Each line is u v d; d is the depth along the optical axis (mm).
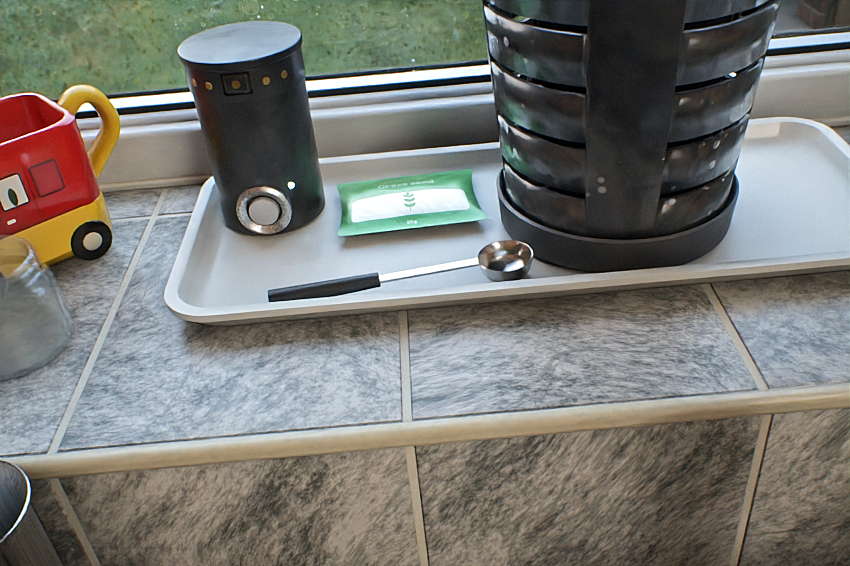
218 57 426
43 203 451
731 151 403
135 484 361
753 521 397
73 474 354
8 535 311
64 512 370
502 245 435
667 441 362
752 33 360
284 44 435
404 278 421
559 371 375
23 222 447
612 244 411
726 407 350
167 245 491
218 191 481
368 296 406
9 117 484
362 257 459
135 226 512
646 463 370
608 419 351
